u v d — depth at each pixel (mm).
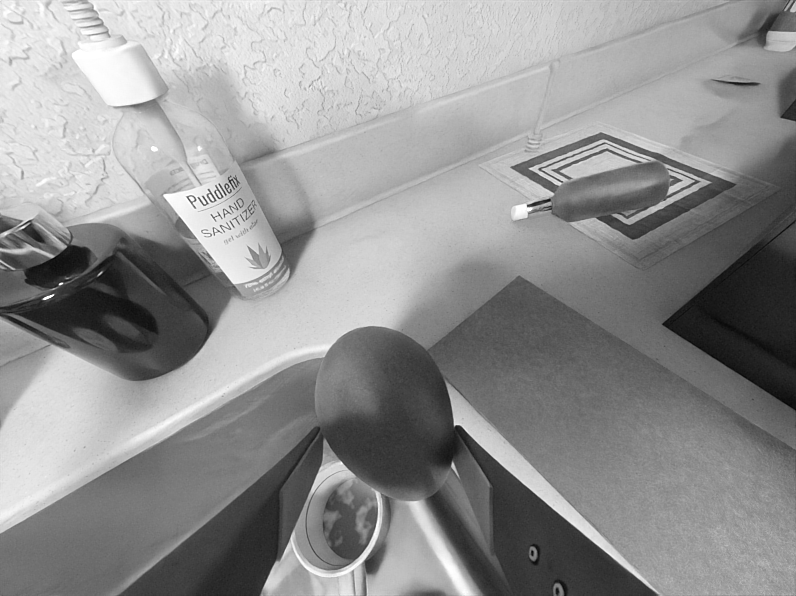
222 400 231
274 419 289
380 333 127
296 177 305
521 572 67
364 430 105
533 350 228
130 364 215
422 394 112
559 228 322
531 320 245
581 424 192
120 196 247
